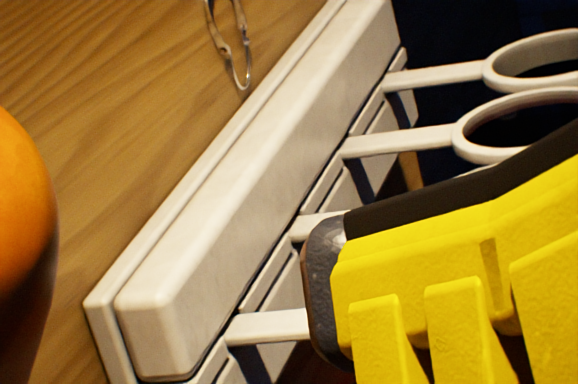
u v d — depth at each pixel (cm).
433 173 359.3
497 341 11.4
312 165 49.9
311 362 54.9
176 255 40.7
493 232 11.3
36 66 38.7
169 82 46.2
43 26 39.2
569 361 10.6
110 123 42.3
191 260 40.5
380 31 58.9
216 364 41.0
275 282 45.9
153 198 44.3
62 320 38.5
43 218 24.9
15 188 24.4
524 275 10.9
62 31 40.2
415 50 357.2
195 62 48.2
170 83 46.3
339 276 13.0
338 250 13.2
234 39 51.5
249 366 43.1
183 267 40.1
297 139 48.9
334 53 54.2
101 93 41.9
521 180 11.3
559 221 10.7
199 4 49.0
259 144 47.1
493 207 11.5
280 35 55.7
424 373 12.3
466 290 11.5
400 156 68.4
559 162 10.9
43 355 37.4
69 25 40.6
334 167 52.0
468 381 11.5
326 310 13.2
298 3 58.0
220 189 44.4
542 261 10.8
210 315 41.0
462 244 11.6
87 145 40.9
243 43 51.8
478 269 11.5
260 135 47.9
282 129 48.1
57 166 39.2
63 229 39.1
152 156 44.6
